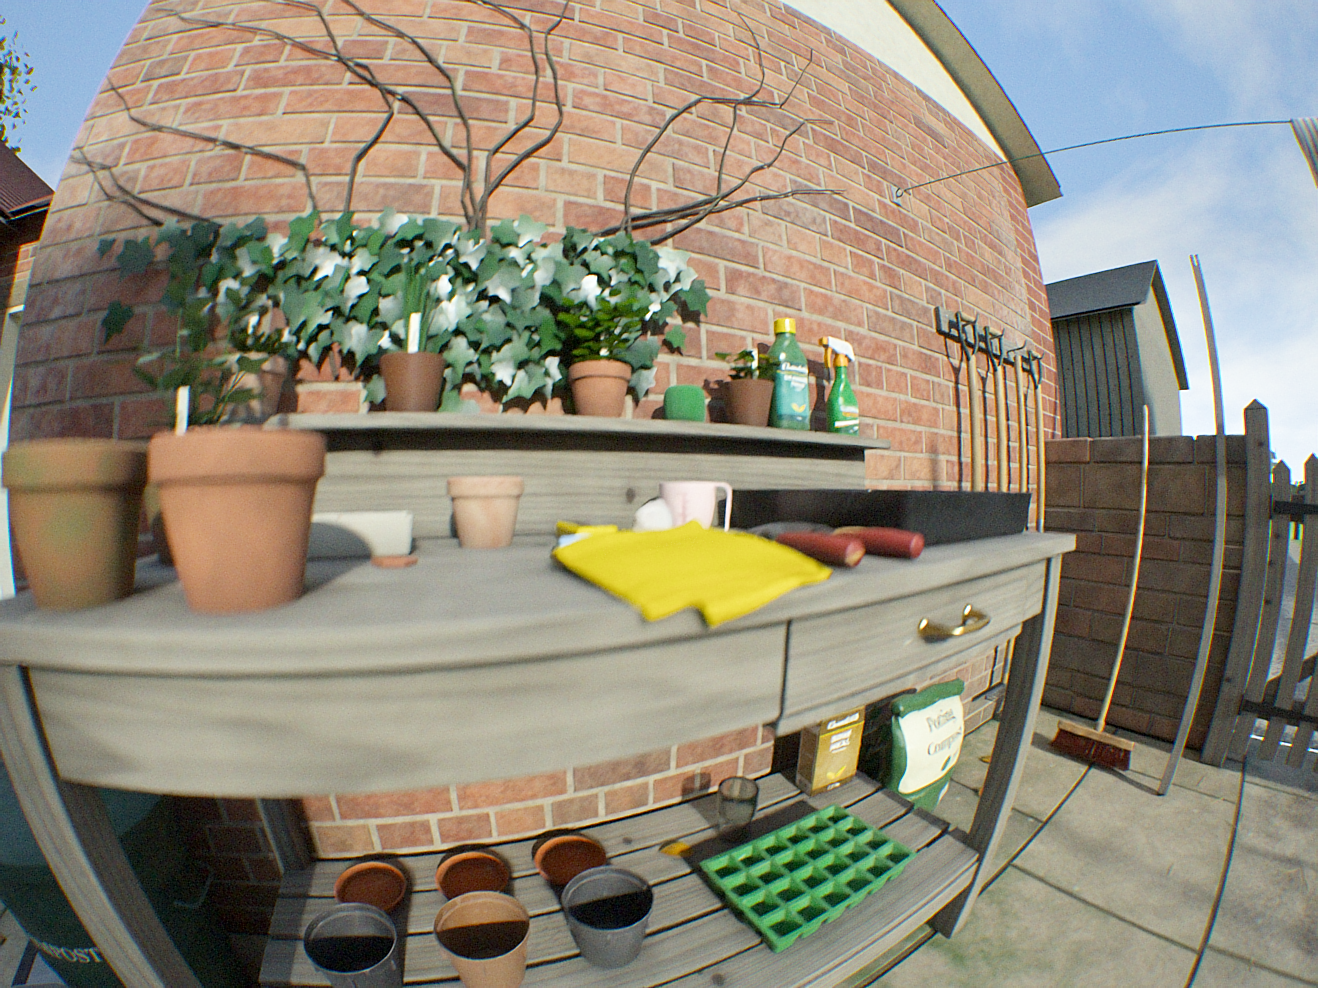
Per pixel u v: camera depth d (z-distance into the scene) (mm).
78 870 157
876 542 465
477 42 718
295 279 653
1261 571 674
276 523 260
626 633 294
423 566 446
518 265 763
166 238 519
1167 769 764
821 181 1066
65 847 155
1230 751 732
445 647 254
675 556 363
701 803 944
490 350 753
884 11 1256
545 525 764
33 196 1414
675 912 632
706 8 915
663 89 880
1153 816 698
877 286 1141
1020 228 1582
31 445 164
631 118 857
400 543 509
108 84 401
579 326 762
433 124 710
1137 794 816
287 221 635
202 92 514
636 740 333
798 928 536
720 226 948
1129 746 932
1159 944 337
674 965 520
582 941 517
